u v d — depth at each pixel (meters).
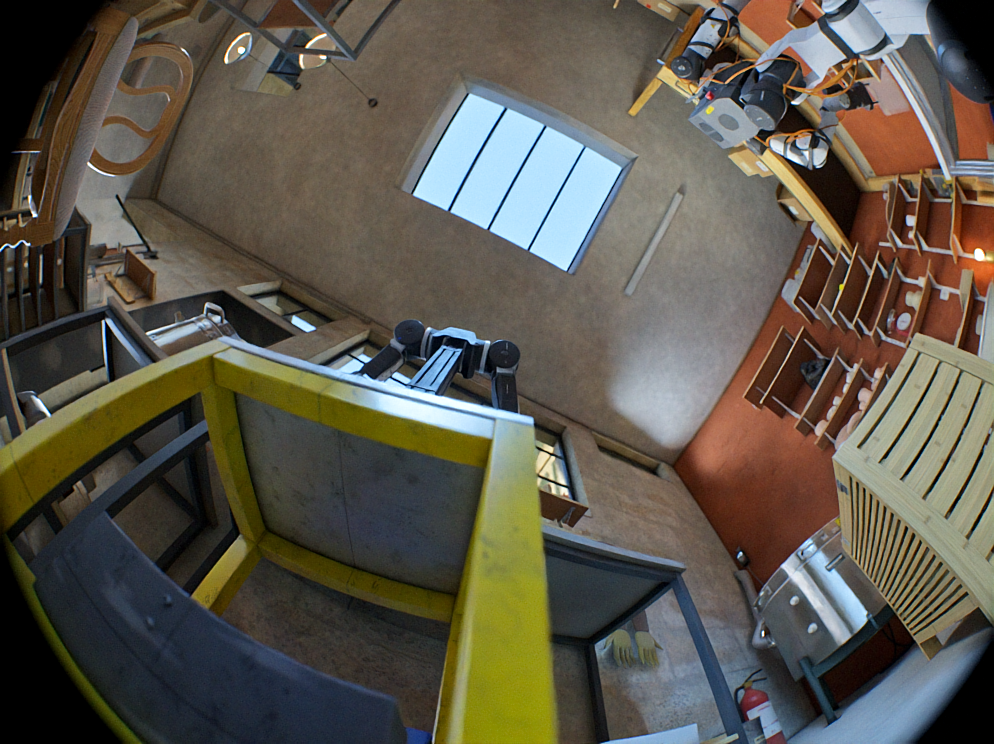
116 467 0.479
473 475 0.288
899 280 1.318
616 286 2.955
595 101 2.395
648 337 3.104
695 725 0.354
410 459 0.283
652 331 3.085
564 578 0.844
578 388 3.271
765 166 1.927
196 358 0.201
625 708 0.724
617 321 3.058
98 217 1.379
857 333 1.670
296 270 2.880
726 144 0.912
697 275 2.902
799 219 2.143
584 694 0.767
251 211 2.641
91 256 0.780
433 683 0.652
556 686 0.780
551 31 2.128
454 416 0.256
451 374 0.795
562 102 2.409
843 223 1.939
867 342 1.621
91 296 0.653
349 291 2.964
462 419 0.255
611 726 0.637
